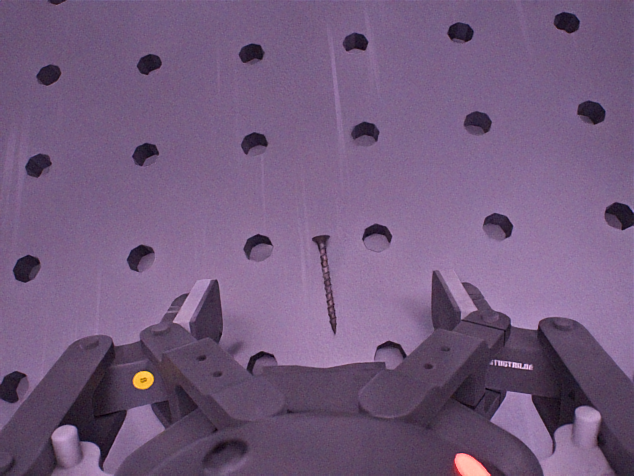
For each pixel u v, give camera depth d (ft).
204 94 0.857
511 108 0.815
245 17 0.901
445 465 0.227
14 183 0.826
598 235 0.743
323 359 0.712
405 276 0.741
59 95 0.873
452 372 0.391
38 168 0.864
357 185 0.789
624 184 0.764
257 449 0.226
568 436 0.380
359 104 0.833
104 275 0.768
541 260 0.736
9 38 0.918
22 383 0.765
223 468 0.218
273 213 0.783
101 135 0.844
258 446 0.228
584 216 0.753
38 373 0.729
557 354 0.440
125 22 0.913
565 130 0.797
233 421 0.341
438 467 0.223
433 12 0.881
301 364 0.711
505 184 0.775
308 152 0.812
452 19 0.874
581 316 0.709
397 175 0.790
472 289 0.606
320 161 0.806
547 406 0.477
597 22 0.855
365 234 0.792
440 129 0.810
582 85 0.820
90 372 0.445
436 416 0.375
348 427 0.235
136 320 0.744
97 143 0.840
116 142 0.838
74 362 0.461
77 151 0.837
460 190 0.777
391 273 0.743
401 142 0.807
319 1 0.902
